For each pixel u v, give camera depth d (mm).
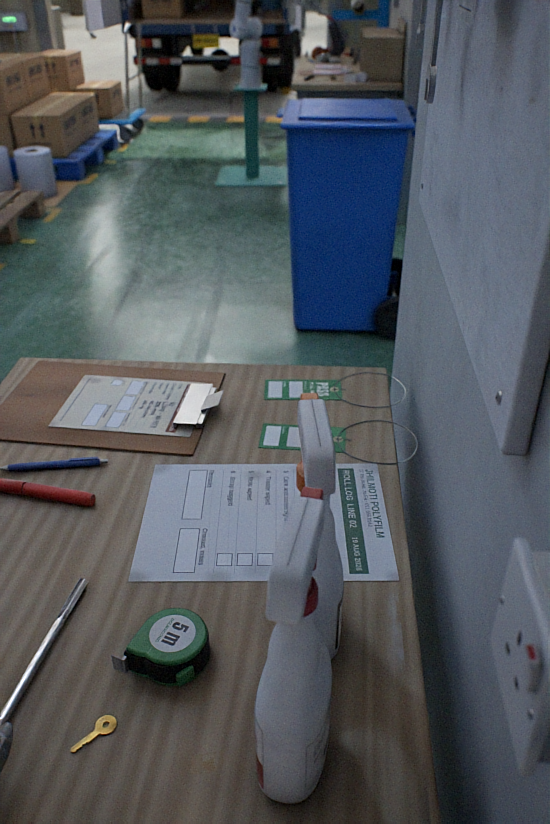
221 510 878
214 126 6912
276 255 4018
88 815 572
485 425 633
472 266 619
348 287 3061
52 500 899
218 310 3420
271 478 929
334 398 1092
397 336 1405
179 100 8100
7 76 5191
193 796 584
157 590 771
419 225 1128
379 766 603
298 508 502
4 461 968
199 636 675
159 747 620
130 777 598
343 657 696
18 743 624
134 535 844
